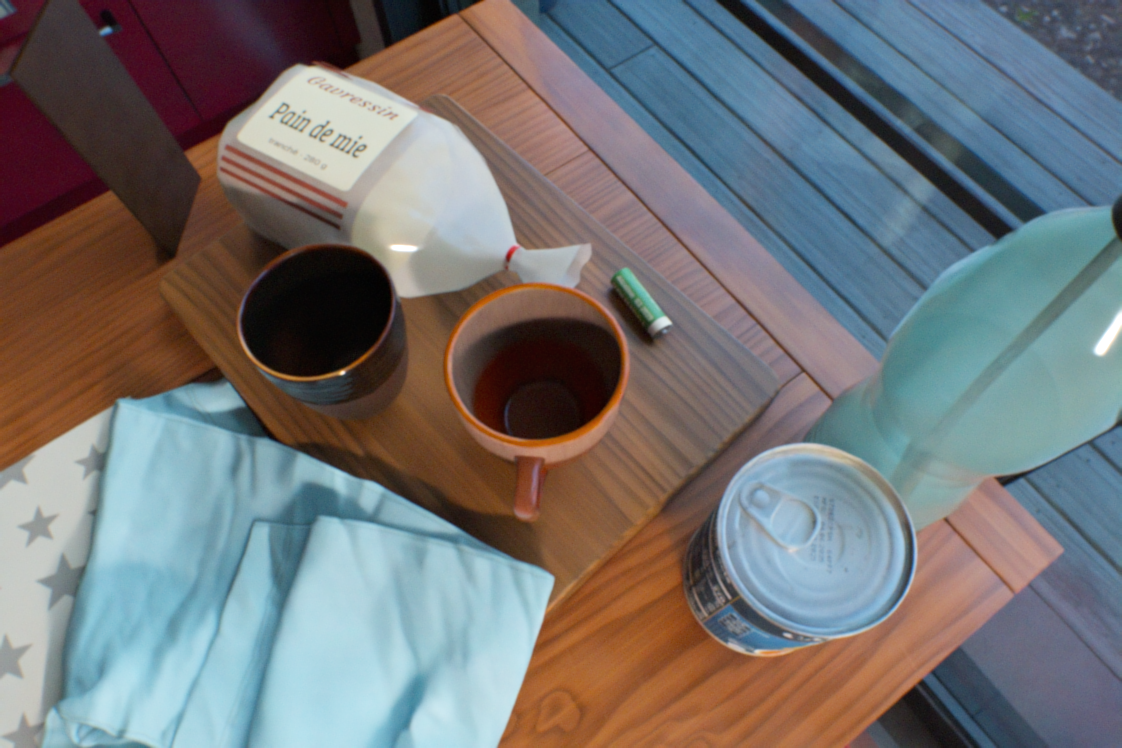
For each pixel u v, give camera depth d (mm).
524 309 403
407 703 399
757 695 407
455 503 427
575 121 571
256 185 421
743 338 494
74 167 1284
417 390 455
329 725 380
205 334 473
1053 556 434
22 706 408
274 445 445
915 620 421
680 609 426
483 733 392
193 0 1189
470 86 587
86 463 465
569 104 578
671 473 432
